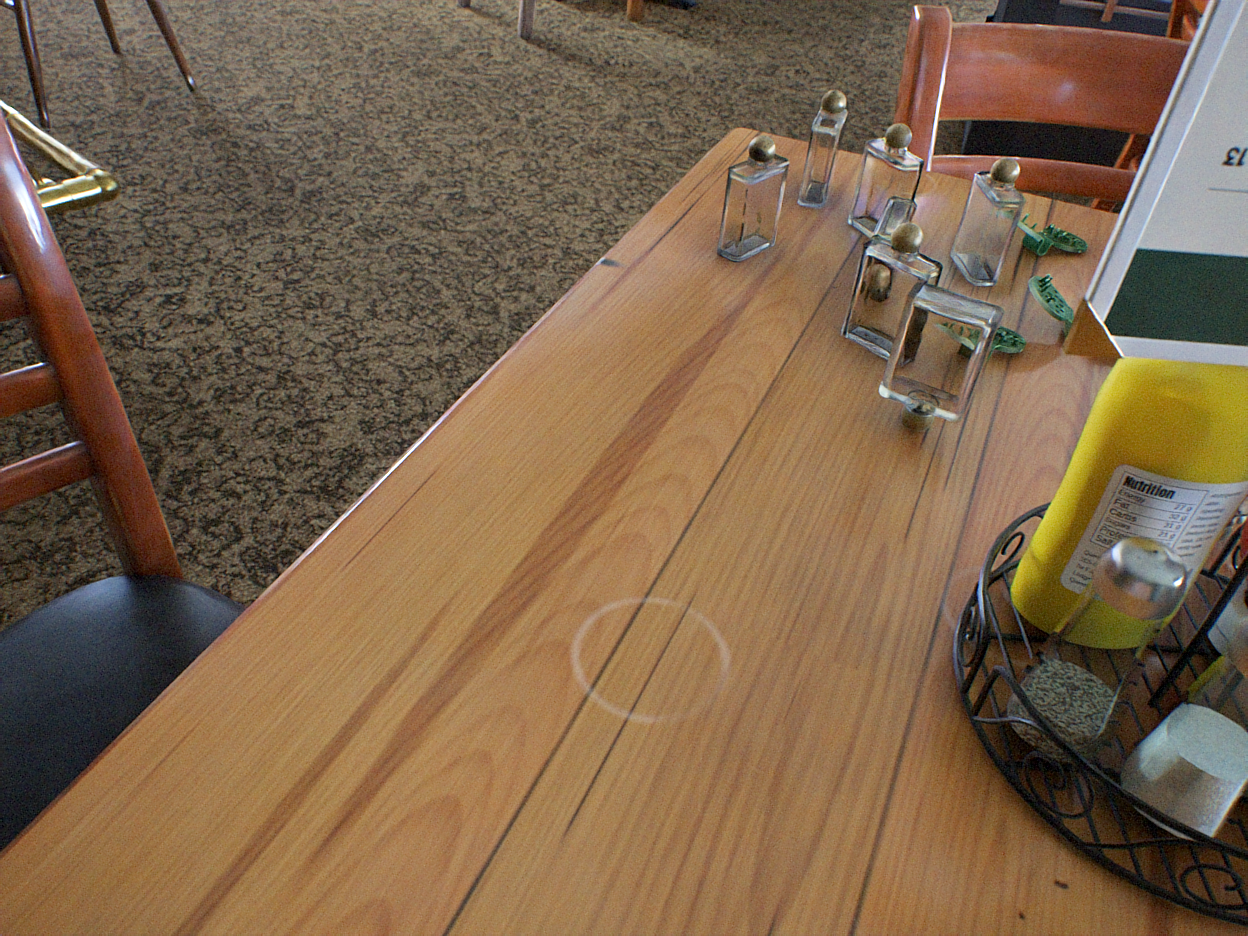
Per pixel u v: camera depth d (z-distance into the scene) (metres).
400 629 0.452
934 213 0.819
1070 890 0.377
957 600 0.488
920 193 0.847
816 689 0.441
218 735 0.404
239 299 2.043
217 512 1.569
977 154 2.850
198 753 0.397
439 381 1.871
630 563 0.493
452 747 0.407
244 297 2.050
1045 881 0.379
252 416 1.757
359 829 0.377
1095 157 2.759
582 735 0.415
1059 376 0.646
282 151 2.596
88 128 2.627
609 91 3.076
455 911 0.356
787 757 0.414
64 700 0.737
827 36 3.641
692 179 0.839
